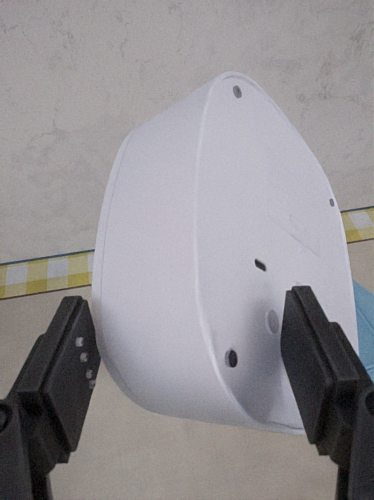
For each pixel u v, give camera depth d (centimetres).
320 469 41.1
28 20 29.1
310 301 10.4
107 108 37.2
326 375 8.2
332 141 47.5
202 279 9.9
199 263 9.7
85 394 10.9
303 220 17.1
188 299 9.5
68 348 9.7
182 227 10.2
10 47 30.6
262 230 13.4
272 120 16.6
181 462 41.7
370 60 38.1
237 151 13.2
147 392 11.8
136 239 11.6
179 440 42.9
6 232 51.2
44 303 53.2
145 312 10.6
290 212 16.0
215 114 12.4
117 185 13.6
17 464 6.8
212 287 10.2
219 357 9.8
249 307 11.5
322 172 21.0
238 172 12.9
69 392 9.6
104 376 47.2
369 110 44.1
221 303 10.4
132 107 37.7
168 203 11.0
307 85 39.3
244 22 32.4
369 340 48.3
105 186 46.9
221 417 10.9
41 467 8.5
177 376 10.4
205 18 31.5
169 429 43.6
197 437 43.1
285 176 16.4
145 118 39.1
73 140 39.9
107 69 33.8
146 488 40.3
